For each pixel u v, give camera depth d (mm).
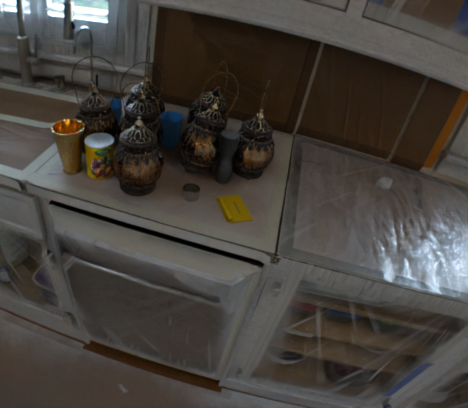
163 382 1368
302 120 1255
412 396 1191
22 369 1259
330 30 758
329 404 1352
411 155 1234
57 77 1213
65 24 1092
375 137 1233
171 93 1286
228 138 869
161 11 1098
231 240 814
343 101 1178
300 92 1190
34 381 1236
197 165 942
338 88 1154
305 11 747
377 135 1227
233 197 936
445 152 1186
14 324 1400
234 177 1011
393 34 735
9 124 1057
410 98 1117
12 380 1213
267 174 1055
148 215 825
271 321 1021
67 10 1061
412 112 1146
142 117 878
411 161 1249
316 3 747
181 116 1044
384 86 1113
